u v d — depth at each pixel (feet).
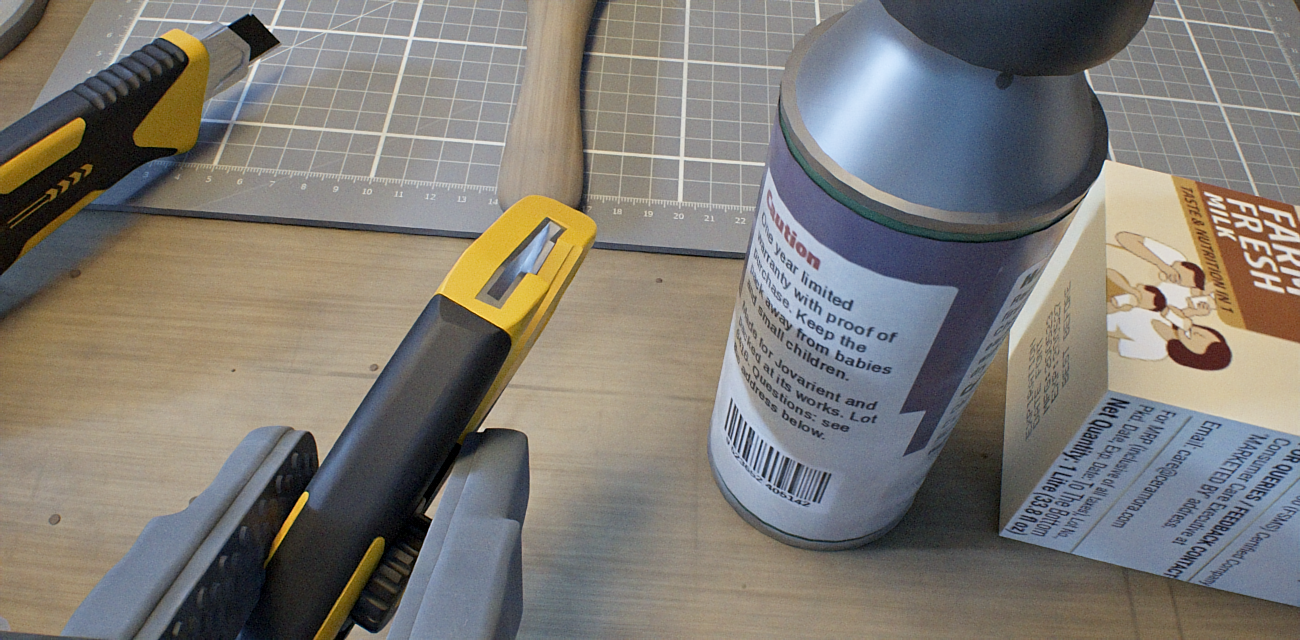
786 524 0.876
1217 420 0.725
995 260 0.595
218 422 0.940
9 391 0.945
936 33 0.505
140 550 0.512
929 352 0.663
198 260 1.048
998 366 1.028
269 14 1.264
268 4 1.275
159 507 0.888
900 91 0.558
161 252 1.052
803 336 0.691
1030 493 0.854
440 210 1.092
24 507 0.878
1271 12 1.400
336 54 1.227
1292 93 1.296
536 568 0.874
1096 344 0.778
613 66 1.245
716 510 0.916
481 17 1.284
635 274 1.071
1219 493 0.790
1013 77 0.540
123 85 1.011
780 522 0.879
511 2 1.305
